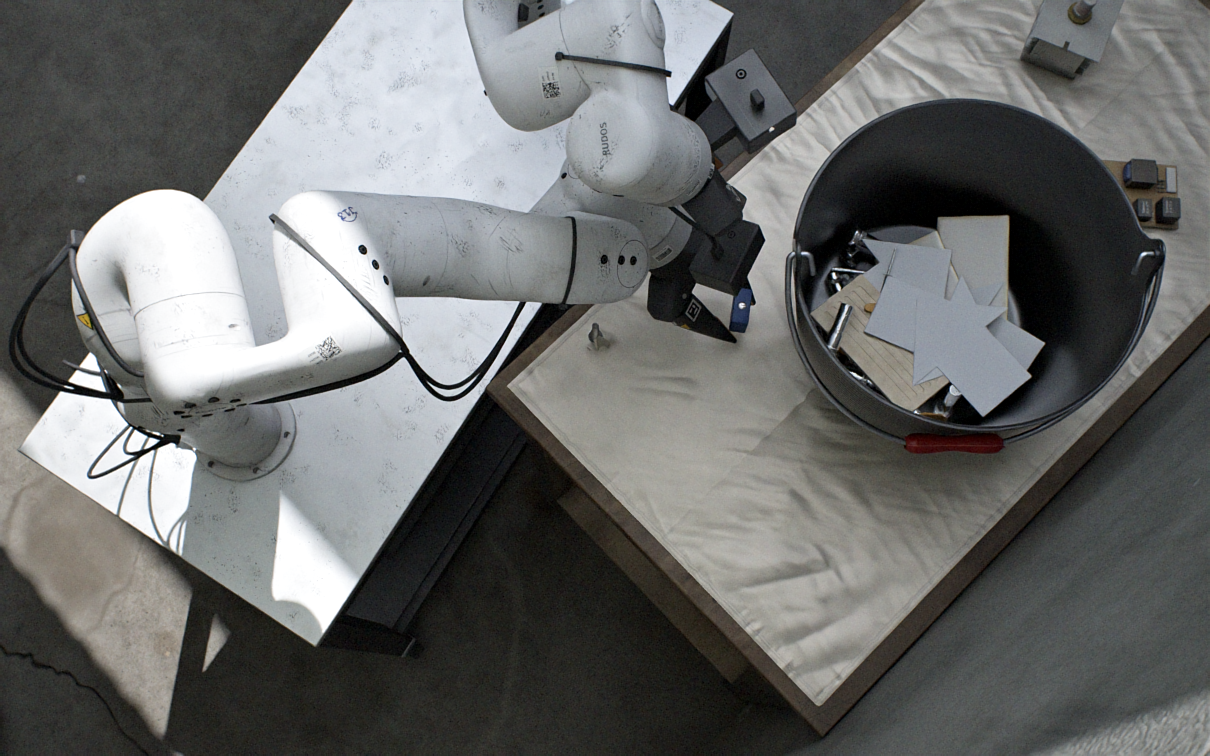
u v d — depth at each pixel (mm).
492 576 2159
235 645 2132
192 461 1476
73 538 2177
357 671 2120
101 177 2345
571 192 1131
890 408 1132
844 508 1322
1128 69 1446
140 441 1482
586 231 1042
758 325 1372
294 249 923
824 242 1344
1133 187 1400
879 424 1284
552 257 1026
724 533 1316
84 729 2099
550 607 2145
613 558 1997
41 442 1482
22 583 2159
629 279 1085
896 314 1305
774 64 2396
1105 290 1213
